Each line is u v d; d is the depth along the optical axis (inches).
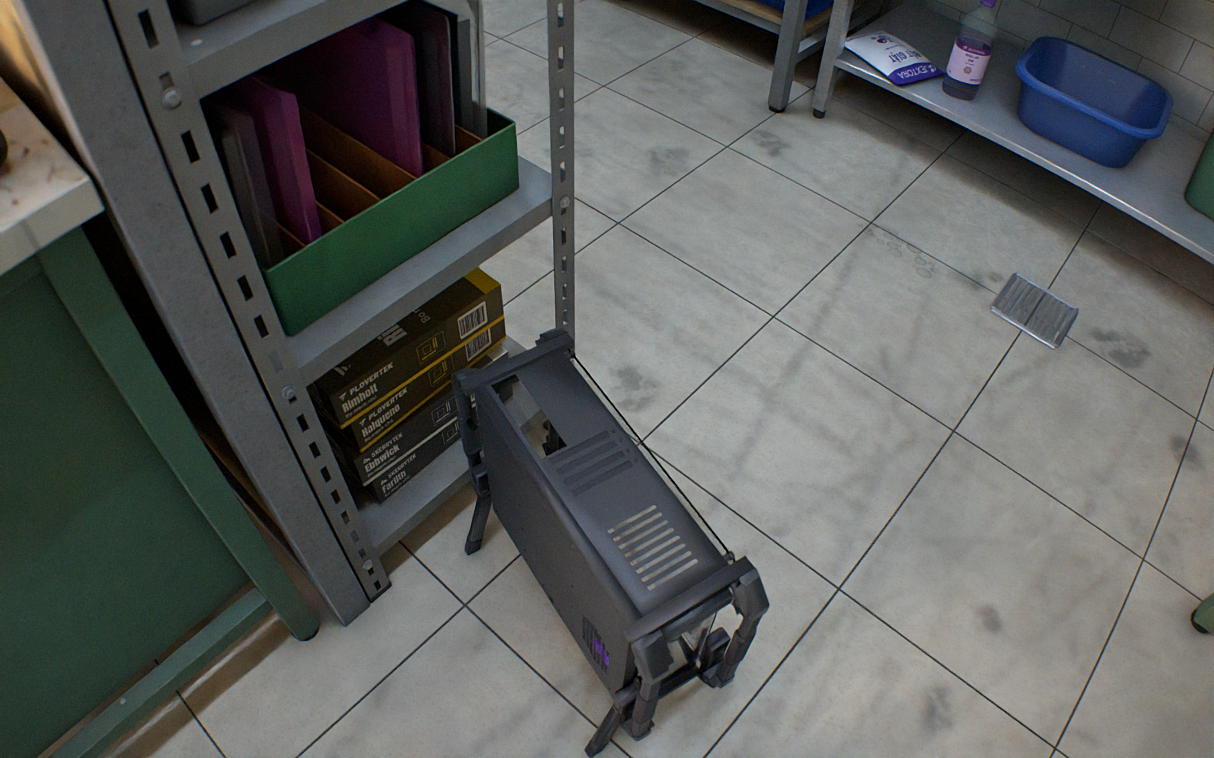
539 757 40.49
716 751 40.70
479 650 44.17
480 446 43.04
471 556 47.84
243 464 32.60
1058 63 68.36
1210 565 46.75
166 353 36.33
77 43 17.66
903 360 57.82
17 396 24.15
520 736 41.18
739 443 53.13
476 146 34.31
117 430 28.37
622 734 41.30
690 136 75.18
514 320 59.89
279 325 29.00
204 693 41.96
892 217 68.20
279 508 34.48
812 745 40.80
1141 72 68.61
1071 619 44.87
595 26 89.32
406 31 31.60
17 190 19.86
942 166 73.40
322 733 40.98
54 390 25.25
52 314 23.77
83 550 29.86
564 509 33.00
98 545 30.40
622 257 64.30
